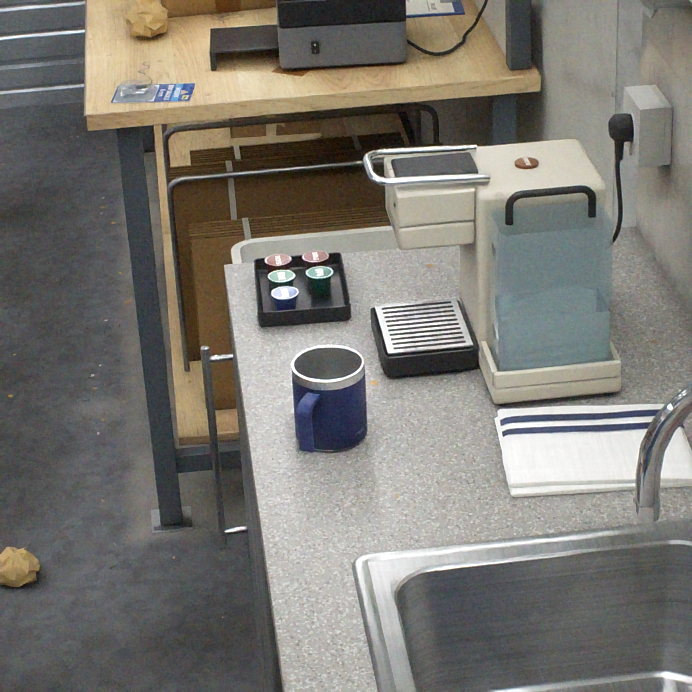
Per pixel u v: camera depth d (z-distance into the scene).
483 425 2.227
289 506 2.094
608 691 2.045
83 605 3.444
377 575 1.968
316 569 1.987
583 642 2.040
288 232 3.524
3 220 4.954
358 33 3.289
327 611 1.921
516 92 3.268
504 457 2.139
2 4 5.329
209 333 3.609
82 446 3.935
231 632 3.354
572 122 3.092
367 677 1.825
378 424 2.240
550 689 2.053
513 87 3.262
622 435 2.169
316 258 2.562
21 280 4.636
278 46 3.333
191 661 3.286
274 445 2.209
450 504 2.083
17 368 4.243
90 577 3.521
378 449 2.191
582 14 2.938
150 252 3.363
